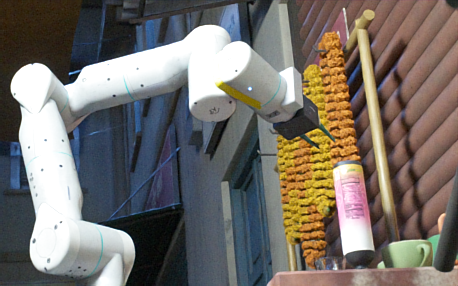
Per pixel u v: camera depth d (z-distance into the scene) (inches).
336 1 132.81
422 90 101.43
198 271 234.78
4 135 359.58
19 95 84.37
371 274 63.45
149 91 85.75
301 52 148.20
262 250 178.95
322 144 110.32
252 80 79.62
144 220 254.25
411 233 104.93
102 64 86.80
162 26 289.01
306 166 116.58
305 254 116.69
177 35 241.37
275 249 156.77
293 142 126.73
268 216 161.30
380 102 114.88
